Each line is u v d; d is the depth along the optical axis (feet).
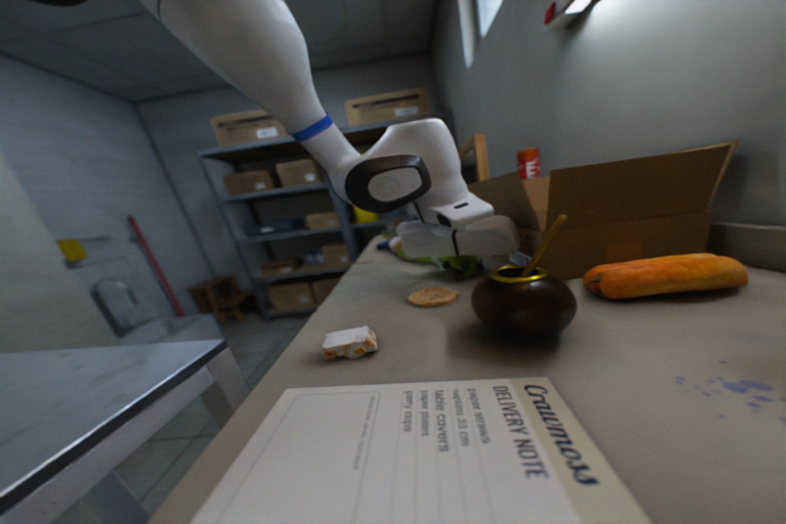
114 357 1.106
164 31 4.840
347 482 0.464
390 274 1.840
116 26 4.581
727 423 0.485
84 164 5.744
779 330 0.717
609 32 1.655
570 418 0.530
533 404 0.576
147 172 7.164
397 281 1.651
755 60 1.052
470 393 0.632
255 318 7.932
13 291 3.310
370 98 5.848
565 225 1.205
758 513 0.357
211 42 0.756
